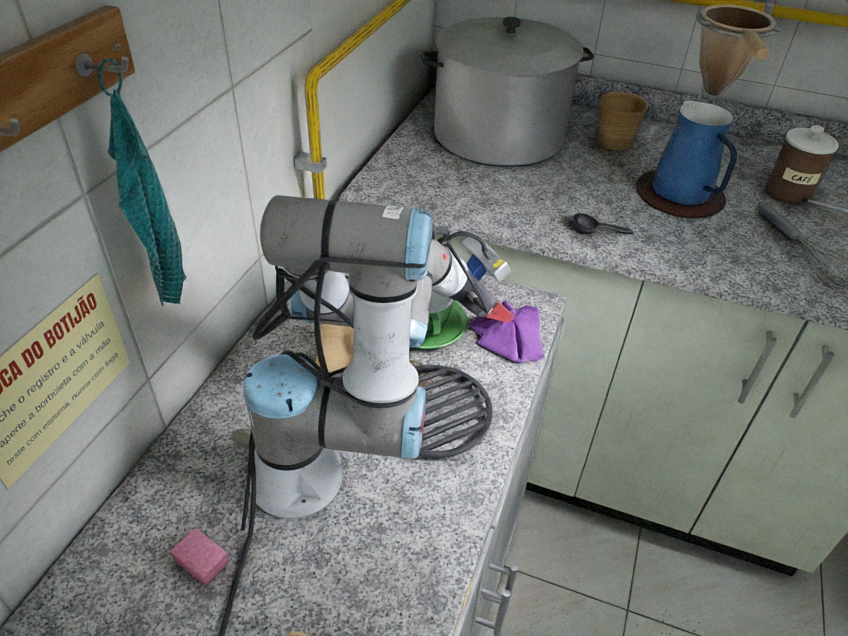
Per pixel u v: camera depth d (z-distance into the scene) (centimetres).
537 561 176.2
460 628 87.7
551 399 156.8
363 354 78.3
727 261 125.4
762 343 127.9
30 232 70.7
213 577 86.1
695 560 178.1
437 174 143.5
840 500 145.7
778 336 125.8
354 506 94.7
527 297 128.2
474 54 135.9
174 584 85.7
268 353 115.2
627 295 131.6
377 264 70.5
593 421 156.6
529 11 161.7
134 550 88.8
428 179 141.9
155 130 84.5
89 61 69.4
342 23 125.3
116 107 70.5
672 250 127.2
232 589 84.8
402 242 69.7
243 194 107.3
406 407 81.8
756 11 120.7
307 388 82.7
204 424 103.9
